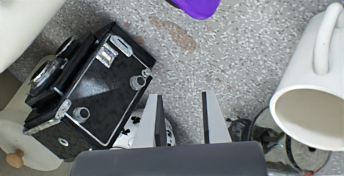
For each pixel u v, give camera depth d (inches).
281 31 23.46
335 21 19.27
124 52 27.01
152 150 6.62
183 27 25.78
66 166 36.01
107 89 26.05
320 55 18.96
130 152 6.63
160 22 26.20
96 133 25.16
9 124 28.93
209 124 9.74
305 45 20.83
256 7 23.15
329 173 28.56
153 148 6.69
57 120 24.54
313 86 19.17
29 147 29.27
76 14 28.40
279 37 23.74
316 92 22.45
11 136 29.34
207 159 6.26
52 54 31.74
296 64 20.35
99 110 25.55
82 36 27.24
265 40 24.19
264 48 24.54
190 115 30.18
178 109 30.26
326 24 19.07
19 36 19.48
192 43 26.25
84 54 26.07
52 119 24.67
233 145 6.52
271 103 20.62
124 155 6.55
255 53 24.97
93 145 25.01
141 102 31.28
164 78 28.94
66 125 24.76
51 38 30.73
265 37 24.07
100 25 28.20
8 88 34.89
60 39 30.44
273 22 23.31
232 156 6.26
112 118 25.77
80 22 28.71
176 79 28.58
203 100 10.52
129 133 29.90
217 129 9.58
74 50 26.47
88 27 28.71
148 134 9.70
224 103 28.27
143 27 26.93
